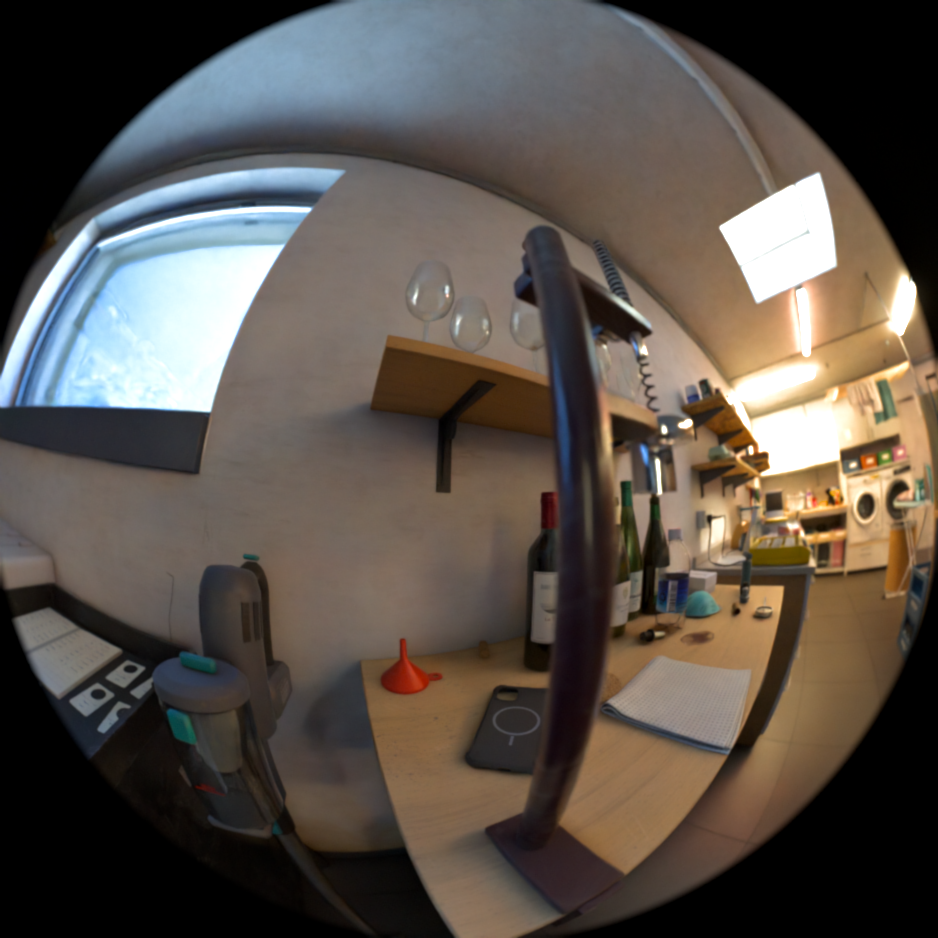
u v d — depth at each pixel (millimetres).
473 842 60
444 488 485
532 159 644
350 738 310
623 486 574
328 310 445
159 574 233
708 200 526
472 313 590
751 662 178
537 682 312
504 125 485
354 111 352
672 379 1076
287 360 400
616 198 753
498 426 541
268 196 508
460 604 460
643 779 91
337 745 294
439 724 222
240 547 322
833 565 1005
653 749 125
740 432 1194
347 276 471
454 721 230
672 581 402
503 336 615
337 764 276
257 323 378
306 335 420
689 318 1454
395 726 210
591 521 92
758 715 311
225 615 175
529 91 301
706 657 251
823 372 1177
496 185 794
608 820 59
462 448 516
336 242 470
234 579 200
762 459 1437
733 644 248
